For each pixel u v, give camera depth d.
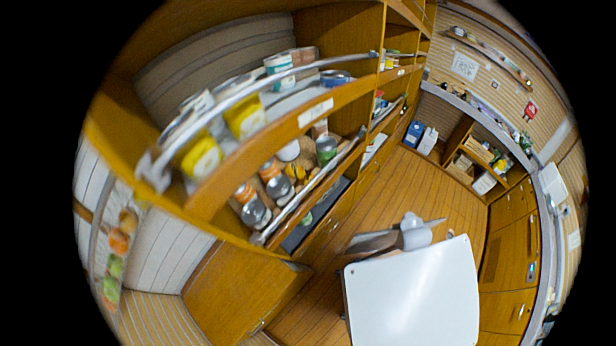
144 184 0.070
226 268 0.542
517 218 0.633
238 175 0.195
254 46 0.264
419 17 0.258
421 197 1.391
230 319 0.419
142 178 0.068
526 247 0.396
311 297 0.992
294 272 0.552
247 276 0.533
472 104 0.776
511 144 0.613
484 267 0.843
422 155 1.630
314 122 0.272
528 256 0.336
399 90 0.751
